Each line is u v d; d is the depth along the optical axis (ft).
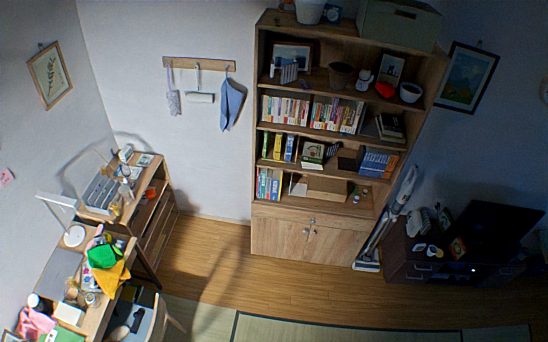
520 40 3.510
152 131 6.311
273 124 4.780
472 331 6.148
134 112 5.982
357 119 4.511
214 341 6.047
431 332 6.233
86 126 5.470
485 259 6.120
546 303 6.402
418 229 6.291
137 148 6.783
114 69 5.239
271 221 6.341
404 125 4.827
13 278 3.704
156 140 6.495
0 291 3.362
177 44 4.738
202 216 8.369
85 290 4.299
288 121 4.779
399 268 6.461
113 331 4.686
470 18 3.557
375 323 6.465
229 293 6.901
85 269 4.502
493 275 6.301
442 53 3.406
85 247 4.906
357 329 6.365
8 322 3.444
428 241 6.457
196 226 8.202
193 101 5.344
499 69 3.990
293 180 6.460
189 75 5.170
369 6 3.086
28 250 4.110
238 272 7.313
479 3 3.344
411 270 6.487
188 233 8.022
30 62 3.560
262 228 6.591
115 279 4.454
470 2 3.381
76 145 5.246
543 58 3.553
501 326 6.136
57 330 3.707
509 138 4.882
